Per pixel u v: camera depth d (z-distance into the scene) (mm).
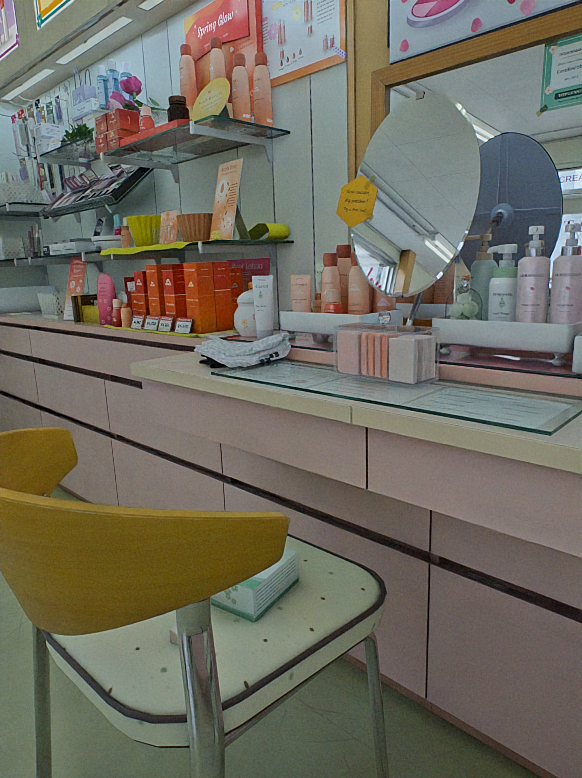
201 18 1629
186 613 569
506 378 849
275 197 1603
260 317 1250
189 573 541
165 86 1864
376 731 886
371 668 857
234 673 659
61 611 579
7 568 585
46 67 2177
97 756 1056
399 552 1083
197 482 1555
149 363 1195
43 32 2000
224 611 769
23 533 529
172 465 1634
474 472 694
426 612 1064
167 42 1814
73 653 714
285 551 825
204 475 1523
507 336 883
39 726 893
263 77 1434
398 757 1031
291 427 918
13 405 2541
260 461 1337
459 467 708
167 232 1642
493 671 982
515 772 993
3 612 1519
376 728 885
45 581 559
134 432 1763
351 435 828
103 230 2338
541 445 603
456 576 999
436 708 1123
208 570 546
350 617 766
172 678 651
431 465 737
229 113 1533
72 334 2053
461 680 1035
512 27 1041
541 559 879
